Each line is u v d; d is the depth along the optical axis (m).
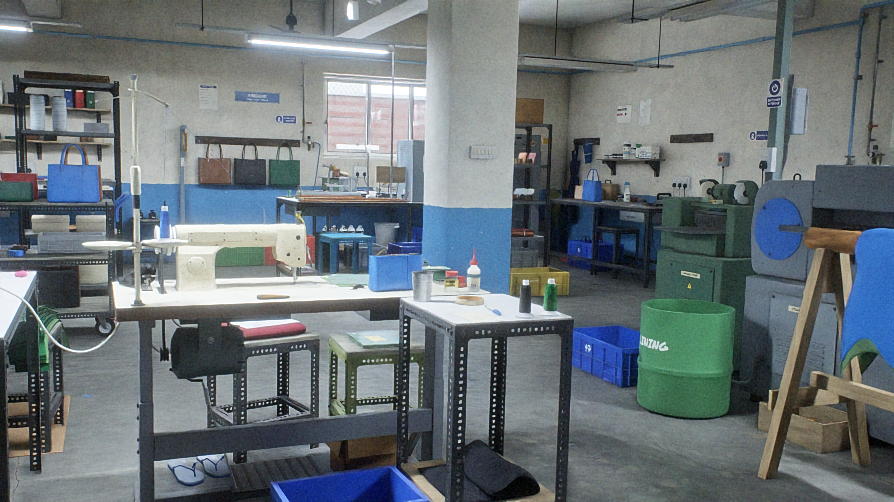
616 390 4.507
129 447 3.440
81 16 8.869
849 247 3.162
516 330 2.357
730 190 7.887
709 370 3.978
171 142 9.351
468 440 3.623
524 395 4.359
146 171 9.285
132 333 5.652
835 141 7.226
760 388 4.269
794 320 4.042
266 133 9.741
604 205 9.118
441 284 3.017
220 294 2.675
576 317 6.679
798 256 4.150
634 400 4.322
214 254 2.772
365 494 2.648
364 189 10.275
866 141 6.942
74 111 8.944
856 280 3.118
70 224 8.710
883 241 3.022
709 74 8.671
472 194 6.243
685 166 9.045
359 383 4.511
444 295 2.778
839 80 7.180
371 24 8.483
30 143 8.820
